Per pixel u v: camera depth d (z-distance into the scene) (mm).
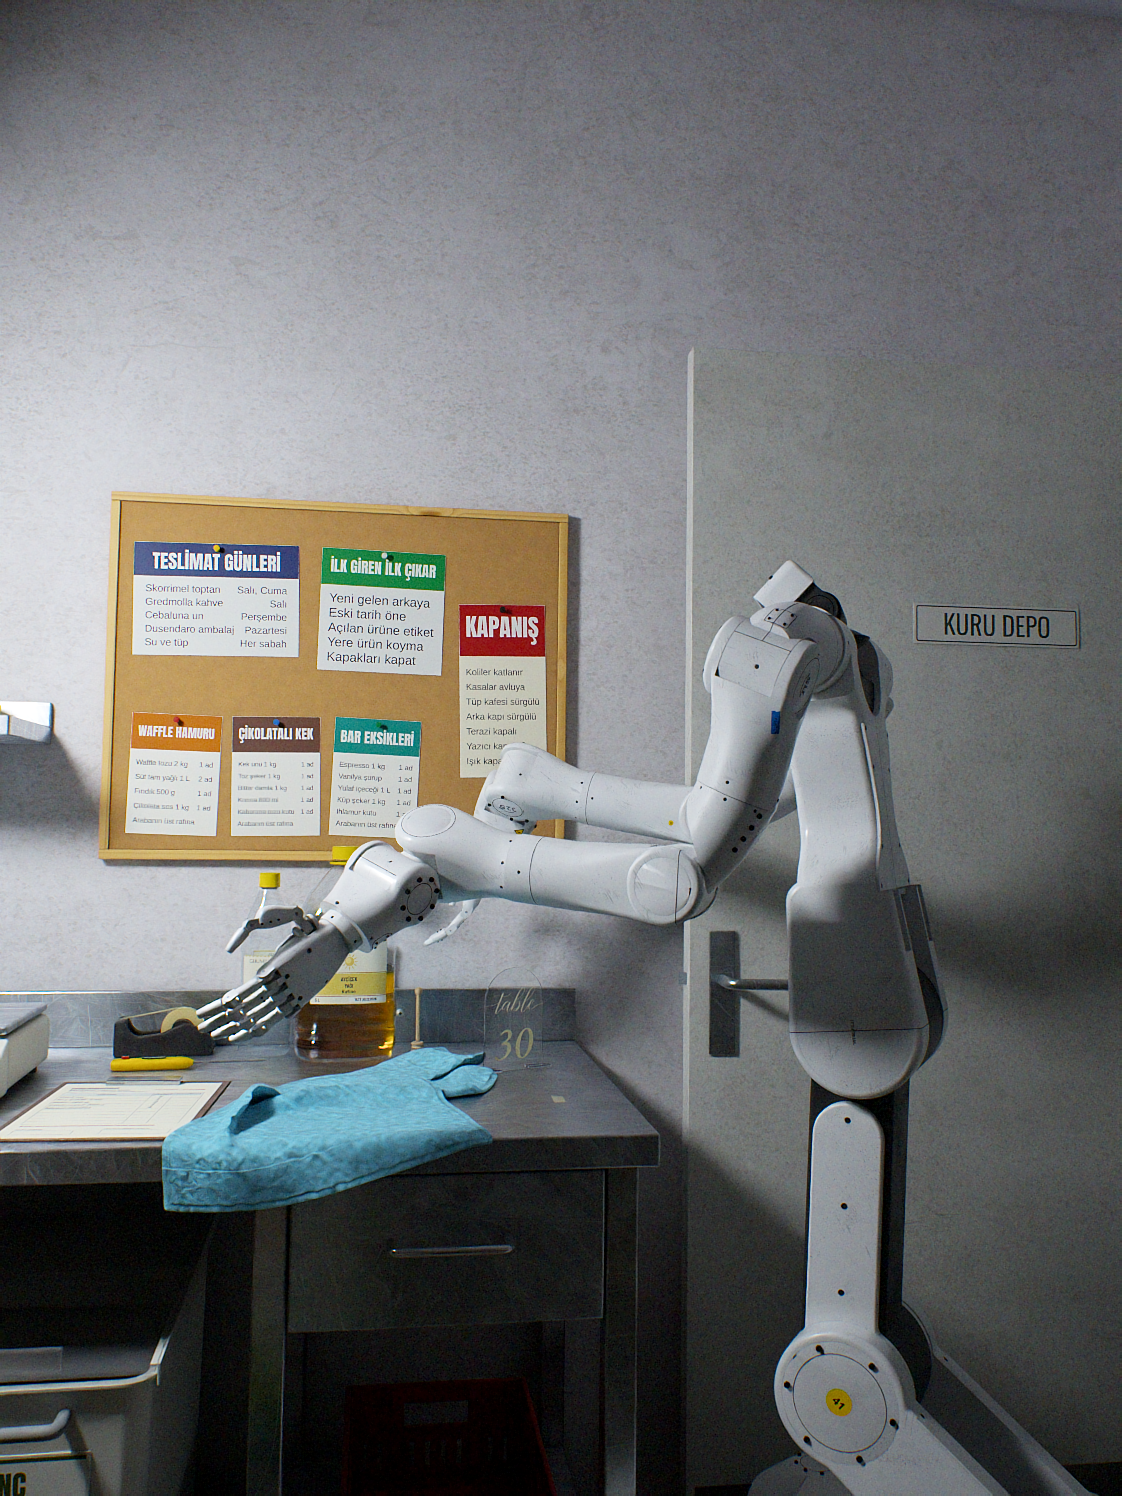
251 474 2119
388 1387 1917
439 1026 2090
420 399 2170
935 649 2110
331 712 2100
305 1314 1445
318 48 2180
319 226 2161
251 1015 1358
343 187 2172
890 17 2350
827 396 2111
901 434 2124
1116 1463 2067
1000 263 2354
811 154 2309
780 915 2046
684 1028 2042
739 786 1325
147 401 2100
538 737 2149
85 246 2099
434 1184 1476
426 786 2117
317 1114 1552
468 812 2125
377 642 2117
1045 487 2154
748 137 2292
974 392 2147
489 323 2197
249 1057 1938
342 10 2190
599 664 2191
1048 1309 2067
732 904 2036
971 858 2096
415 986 2110
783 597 1533
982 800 2105
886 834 1509
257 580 2092
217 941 2065
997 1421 1494
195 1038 1945
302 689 2095
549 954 2147
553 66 2243
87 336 2091
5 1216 1990
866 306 2308
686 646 2085
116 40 2127
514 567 2162
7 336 2071
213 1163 1399
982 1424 1501
